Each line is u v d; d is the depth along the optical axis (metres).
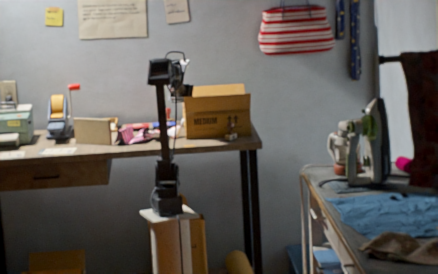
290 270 5.157
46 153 4.565
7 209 5.199
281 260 5.289
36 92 5.095
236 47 5.083
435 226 3.194
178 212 4.248
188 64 4.767
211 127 4.658
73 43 5.056
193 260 5.066
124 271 5.276
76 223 5.222
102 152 4.529
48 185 4.576
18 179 4.567
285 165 5.199
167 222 4.192
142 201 5.211
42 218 5.212
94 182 4.580
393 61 2.662
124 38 5.059
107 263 5.265
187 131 4.659
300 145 5.182
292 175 5.209
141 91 5.109
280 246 5.275
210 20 5.055
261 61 5.099
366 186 3.679
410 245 2.965
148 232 5.242
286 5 5.052
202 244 5.053
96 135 4.675
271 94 5.131
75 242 5.240
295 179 5.213
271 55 4.981
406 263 2.887
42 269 5.042
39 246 5.239
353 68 5.064
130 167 5.177
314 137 5.177
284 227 5.258
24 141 4.767
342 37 5.049
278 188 5.219
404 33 4.443
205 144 4.555
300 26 4.948
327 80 5.126
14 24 5.030
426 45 4.092
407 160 3.836
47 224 5.219
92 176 4.575
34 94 5.096
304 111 5.151
